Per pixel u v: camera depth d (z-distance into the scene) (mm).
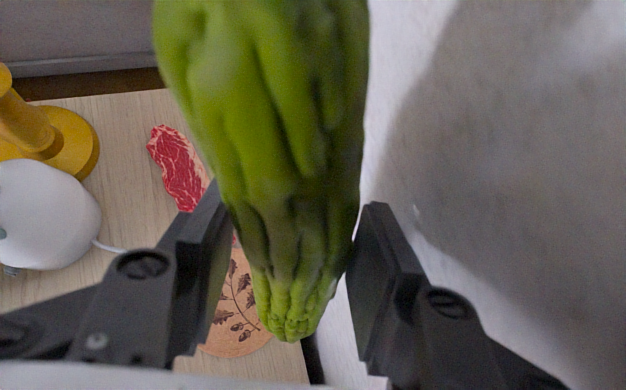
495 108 95
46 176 260
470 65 101
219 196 97
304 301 123
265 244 85
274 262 91
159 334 56
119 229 349
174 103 394
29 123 295
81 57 1112
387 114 148
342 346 276
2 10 904
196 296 80
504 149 95
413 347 77
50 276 326
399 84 136
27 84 1113
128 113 381
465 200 113
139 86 1187
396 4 128
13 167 249
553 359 92
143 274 68
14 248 251
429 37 115
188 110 52
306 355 432
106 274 66
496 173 99
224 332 340
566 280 85
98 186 355
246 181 57
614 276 74
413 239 147
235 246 368
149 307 60
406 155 140
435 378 58
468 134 106
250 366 341
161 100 392
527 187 90
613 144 70
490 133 98
